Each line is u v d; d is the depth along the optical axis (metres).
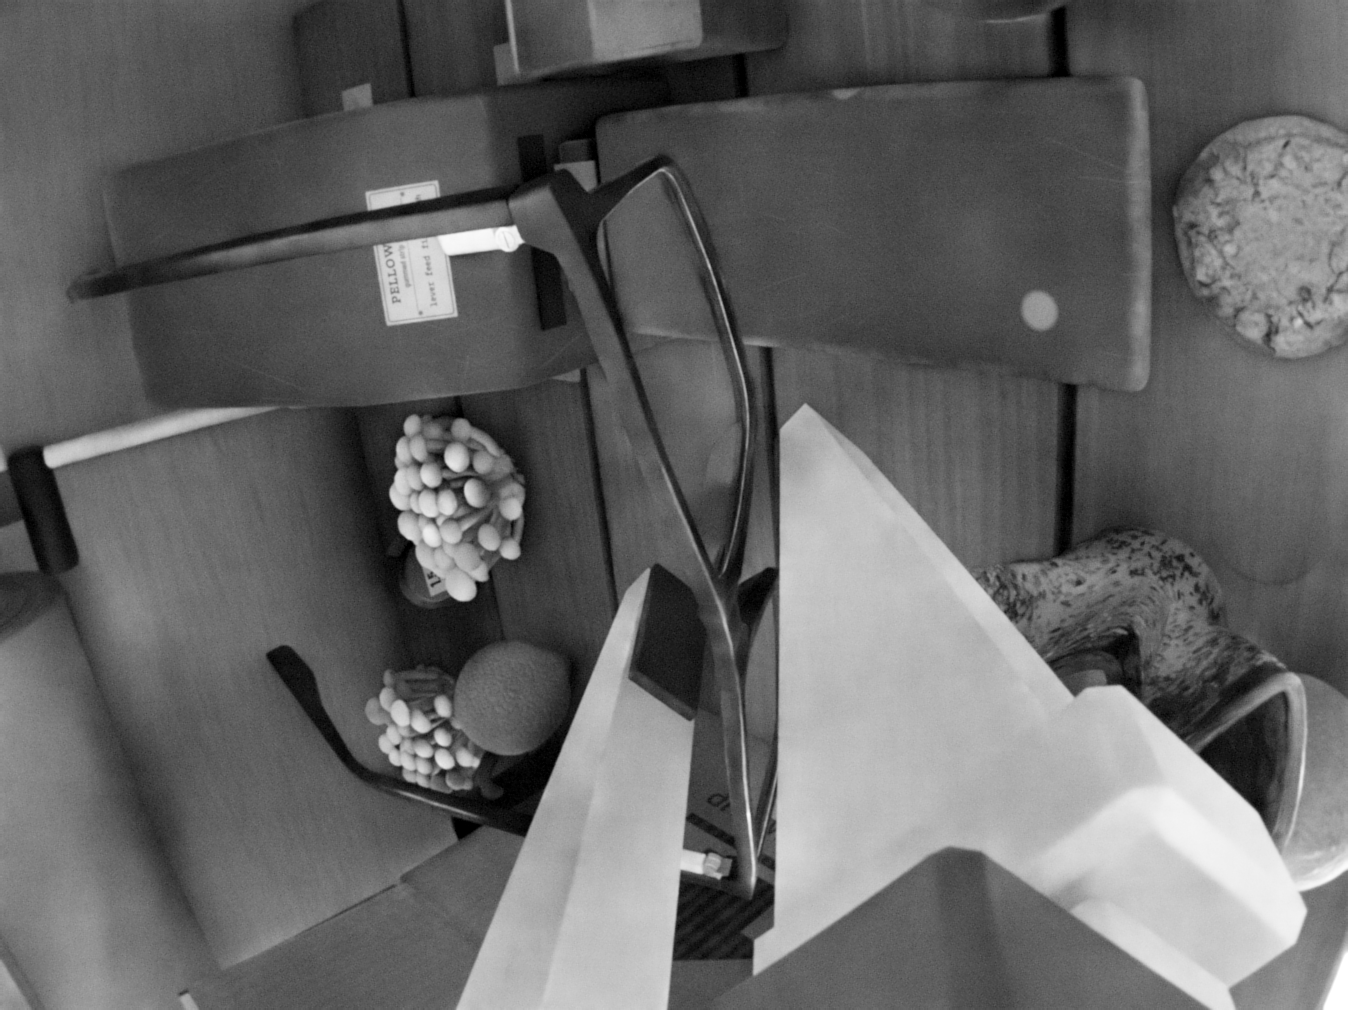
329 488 0.854
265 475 0.807
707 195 0.393
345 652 0.894
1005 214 0.308
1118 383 0.301
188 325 0.492
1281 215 0.302
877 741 0.075
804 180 0.358
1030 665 0.076
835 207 0.353
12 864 0.515
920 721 0.072
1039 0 0.292
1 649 0.496
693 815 0.547
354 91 0.685
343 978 0.434
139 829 0.601
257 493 0.804
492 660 0.679
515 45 0.470
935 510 0.466
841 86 0.421
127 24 0.636
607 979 0.098
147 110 0.666
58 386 0.664
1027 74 0.360
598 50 0.504
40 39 0.591
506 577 0.759
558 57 0.490
